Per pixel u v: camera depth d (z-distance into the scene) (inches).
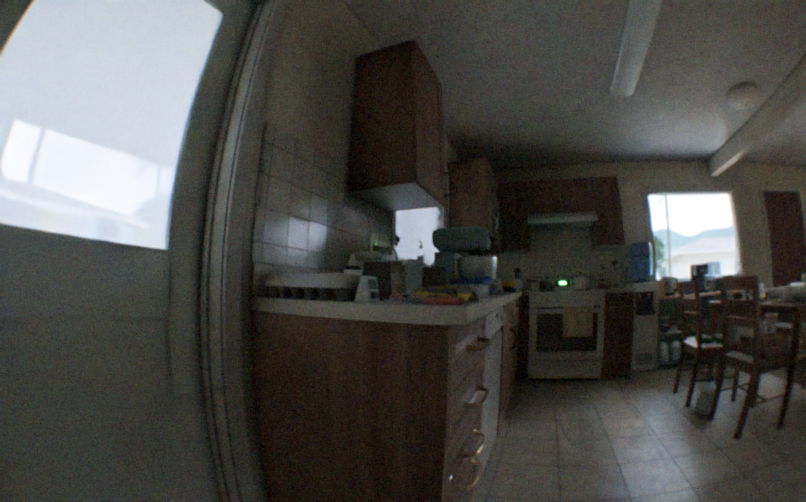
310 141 45.39
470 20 59.01
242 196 33.15
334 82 50.98
